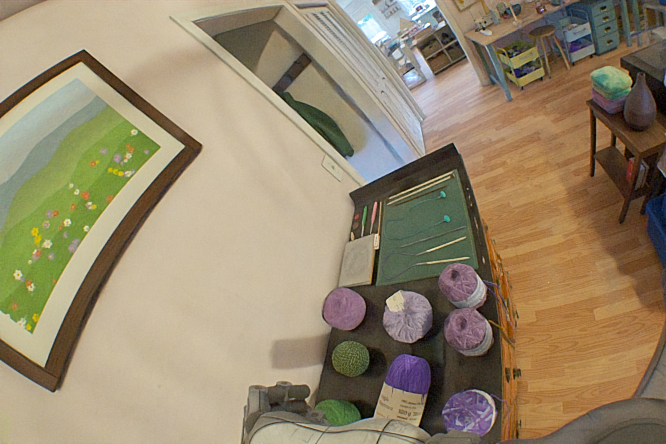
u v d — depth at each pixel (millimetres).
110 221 300
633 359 391
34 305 151
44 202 202
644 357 349
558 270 925
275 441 82
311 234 704
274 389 152
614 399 366
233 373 389
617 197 778
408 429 77
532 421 595
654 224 464
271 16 1130
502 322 548
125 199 332
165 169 405
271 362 462
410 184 732
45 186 206
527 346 847
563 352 689
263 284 526
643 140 411
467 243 464
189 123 494
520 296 1027
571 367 617
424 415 307
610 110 552
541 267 1014
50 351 145
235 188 552
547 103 1485
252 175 606
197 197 467
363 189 849
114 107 336
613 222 758
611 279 660
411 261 552
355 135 2001
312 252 682
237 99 640
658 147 356
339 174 921
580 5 916
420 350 399
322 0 1778
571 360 636
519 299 1022
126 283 302
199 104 530
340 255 772
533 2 1228
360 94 1578
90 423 147
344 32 1968
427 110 3000
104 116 316
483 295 343
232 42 1421
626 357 425
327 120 1850
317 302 630
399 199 722
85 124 280
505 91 1807
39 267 175
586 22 975
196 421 288
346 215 873
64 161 241
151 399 251
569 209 1021
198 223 452
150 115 397
